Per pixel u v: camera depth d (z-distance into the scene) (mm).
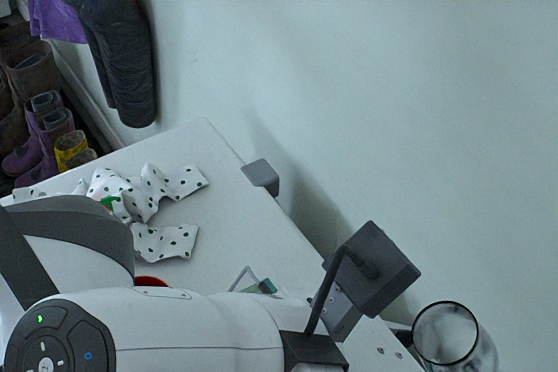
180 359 430
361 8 1108
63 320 421
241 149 1701
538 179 934
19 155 2543
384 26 1079
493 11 887
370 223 532
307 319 522
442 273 1204
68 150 2291
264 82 1473
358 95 1208
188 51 1739
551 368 1058
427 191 1151
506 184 990
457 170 1067
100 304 425
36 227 513
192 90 1814
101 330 414
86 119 2728
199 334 446
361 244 530
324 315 536
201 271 1301
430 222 1177
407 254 1273
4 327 502
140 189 1400
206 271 1301
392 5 1044
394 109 1139
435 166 1108
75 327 416
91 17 1795
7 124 2603
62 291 504
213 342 450
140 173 1431
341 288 525
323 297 496
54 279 506
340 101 1262
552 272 979
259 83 1493
